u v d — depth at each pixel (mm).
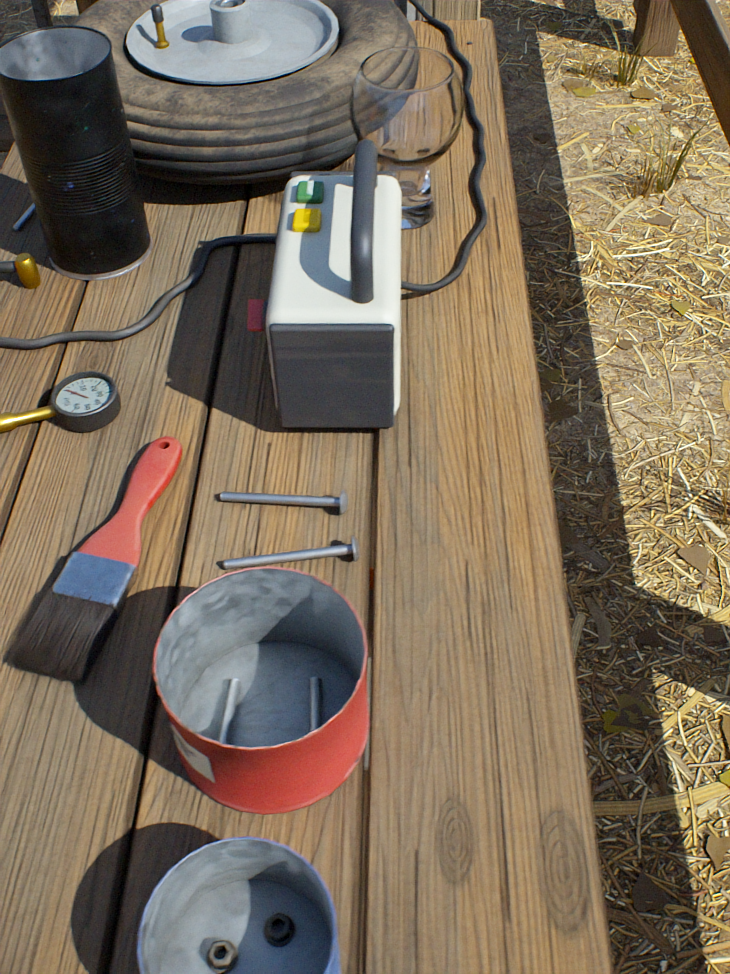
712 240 2439
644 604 1749
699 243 2432
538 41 3146
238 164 992
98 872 598
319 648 689
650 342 2199
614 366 2151
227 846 551
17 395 874
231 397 865
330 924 547
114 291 966
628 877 1441
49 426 848
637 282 2338
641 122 2810
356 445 824
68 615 701
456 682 677
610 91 2928
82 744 654
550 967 557
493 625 706
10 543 765
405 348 902
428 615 713
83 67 922
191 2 1155
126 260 977
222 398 865
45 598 709
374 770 637
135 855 605
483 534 760
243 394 867
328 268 782
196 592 627
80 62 919
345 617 631
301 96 984
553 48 3113
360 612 716
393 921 576
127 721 664
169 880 538
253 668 683
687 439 2005
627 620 1728
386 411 802
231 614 662
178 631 628
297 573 636
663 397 2085
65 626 695
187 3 1153
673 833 1482
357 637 621
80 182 901
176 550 758
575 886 586
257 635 689
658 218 2500
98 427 838
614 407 2070
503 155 1109
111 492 797
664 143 2540
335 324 744
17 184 1096
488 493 787
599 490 1923
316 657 687
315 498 771
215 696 670
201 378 882
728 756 1559
